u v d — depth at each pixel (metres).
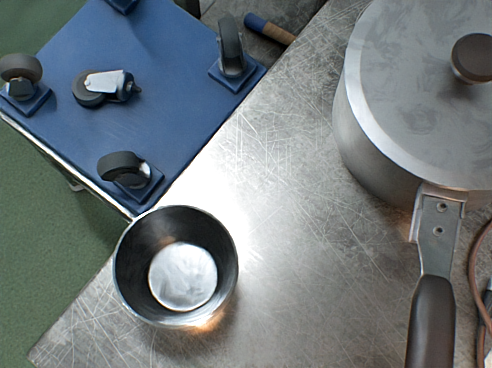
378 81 0.474
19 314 1.410
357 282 0.529
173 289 0.510
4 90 1.012
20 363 1.381
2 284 1.430
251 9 1.401
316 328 0.519
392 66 0.478
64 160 1.027
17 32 1.612
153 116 1.016
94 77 0.997
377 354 0.513
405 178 0.475
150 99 1.025
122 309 0.524
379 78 0.475
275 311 0.523
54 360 0.512
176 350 0.514
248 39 1.380
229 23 0.935
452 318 0.416
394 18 0.490
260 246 0.538
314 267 0.533
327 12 0.603
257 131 0.568
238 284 0.529
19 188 1.494
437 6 0.492
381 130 0.463
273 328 0.519
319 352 0.513
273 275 0.531
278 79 0.583
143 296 0.489
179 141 1.004
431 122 0.465
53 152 1.031
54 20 1.621
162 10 1.071
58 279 1.432
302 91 0.580
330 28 0.598
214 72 1.020
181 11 1.071
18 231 1.464
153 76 1.036
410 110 0.468
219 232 0.474
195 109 1.019
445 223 0.459
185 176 0.557
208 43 1.053
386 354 0.513
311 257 0.535
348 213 0.546
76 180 1.332
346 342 0.515
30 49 1.598
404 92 0.472
